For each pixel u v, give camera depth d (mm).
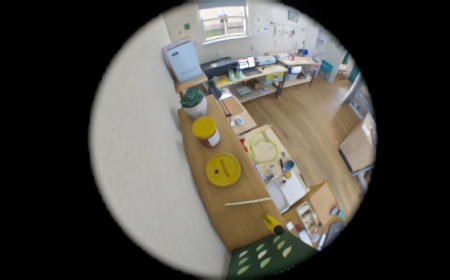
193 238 114
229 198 243
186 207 159
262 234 188
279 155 920
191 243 101
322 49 1810
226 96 1345
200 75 535
